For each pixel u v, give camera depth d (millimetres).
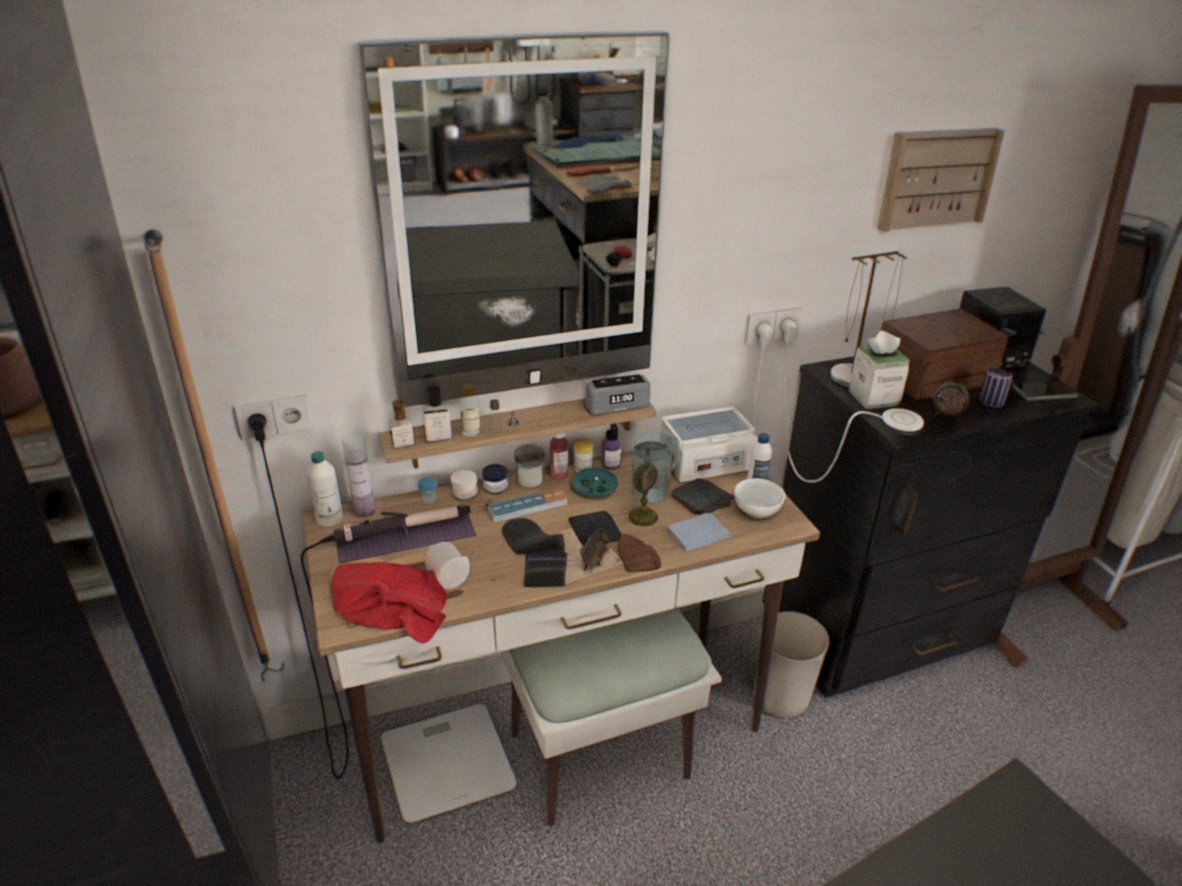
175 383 1696
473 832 2067
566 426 1954
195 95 1442
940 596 2289
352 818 2088
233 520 1905
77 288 1153
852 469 2093
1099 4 1980
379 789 2163
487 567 1789
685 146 1814
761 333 2107
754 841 2058
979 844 1207
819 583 2333
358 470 1851
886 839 2060
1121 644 2623
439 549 1727
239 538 1934
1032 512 2239
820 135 1911
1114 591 2836
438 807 2098
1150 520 2679
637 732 2337
